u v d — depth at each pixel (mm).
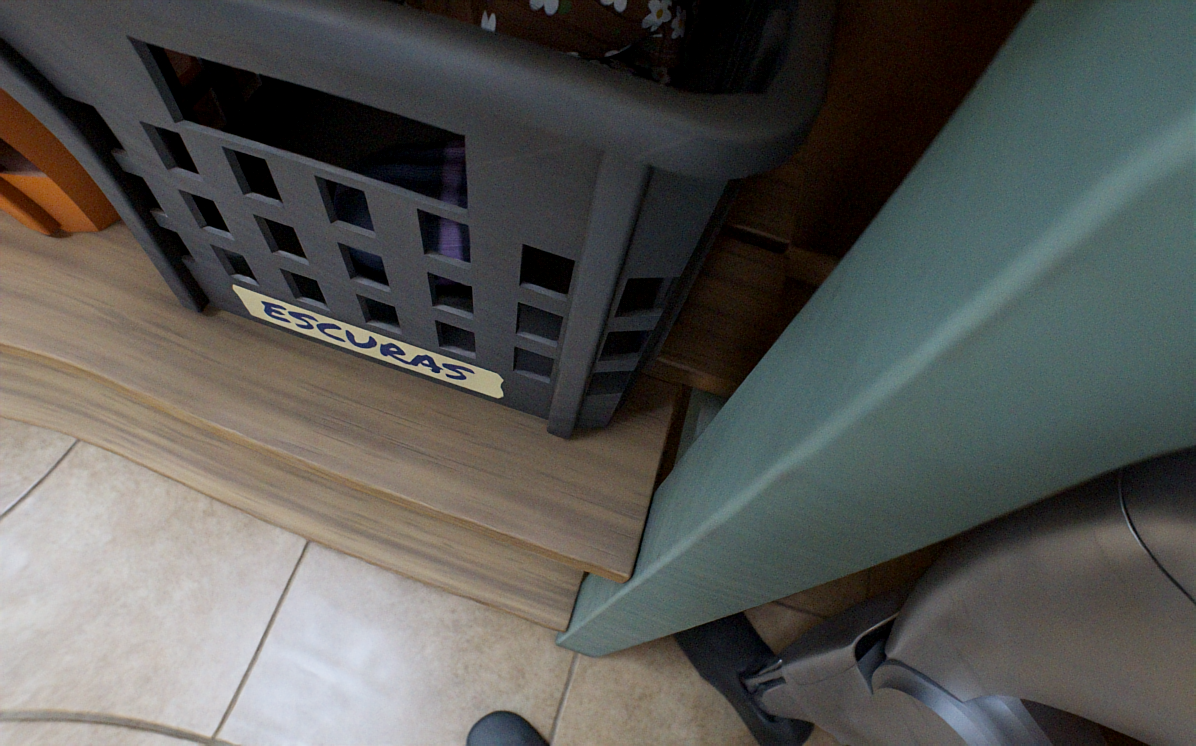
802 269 885
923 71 611
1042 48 77
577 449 295
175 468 526
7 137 260
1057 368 80
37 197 289
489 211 177
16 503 612
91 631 565
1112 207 59
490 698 592
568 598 526
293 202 202
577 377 235
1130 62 61
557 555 274
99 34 159
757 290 359
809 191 780
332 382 294
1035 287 71
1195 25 56
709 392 342
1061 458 97
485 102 132
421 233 197
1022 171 75
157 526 618
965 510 122
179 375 283
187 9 132
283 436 277
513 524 273
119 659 556
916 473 115
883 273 111
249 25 131
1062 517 198
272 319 291
